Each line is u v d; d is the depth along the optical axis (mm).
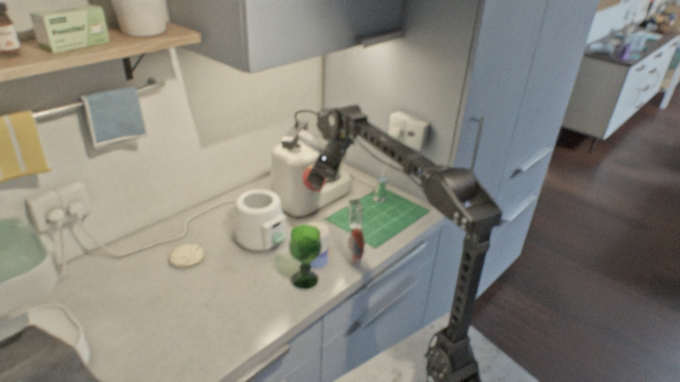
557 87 2033
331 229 1537
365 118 1162
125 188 1400
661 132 4624
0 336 1025
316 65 1781
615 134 4531
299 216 1583
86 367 1028
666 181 3792
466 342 1006
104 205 1372
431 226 1580
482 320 2454
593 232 3155
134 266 1348
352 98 1760
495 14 1356
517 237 2547
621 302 2607
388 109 1661
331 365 1485
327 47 1292
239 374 1100
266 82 1635
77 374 1013
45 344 1019
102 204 1366
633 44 3953
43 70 950
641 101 4636
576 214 3330
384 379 1169
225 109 1553
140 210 1468
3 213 1176
